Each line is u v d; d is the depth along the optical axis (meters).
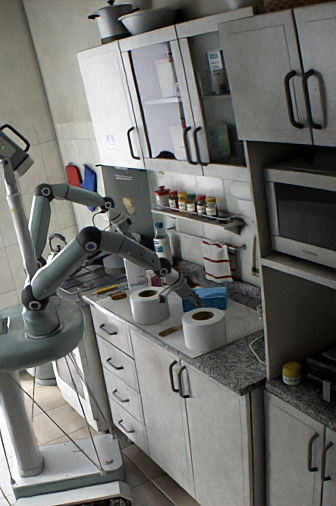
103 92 2.371
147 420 2.706
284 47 1.179
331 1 1.009
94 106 2.498
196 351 2.087
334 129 1.149
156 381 2.460
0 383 2.587
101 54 2.250
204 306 2.191
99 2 2.585
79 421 3.530
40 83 3.594
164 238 2.802
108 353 2.886
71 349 2.363
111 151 2.523
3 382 2.583
